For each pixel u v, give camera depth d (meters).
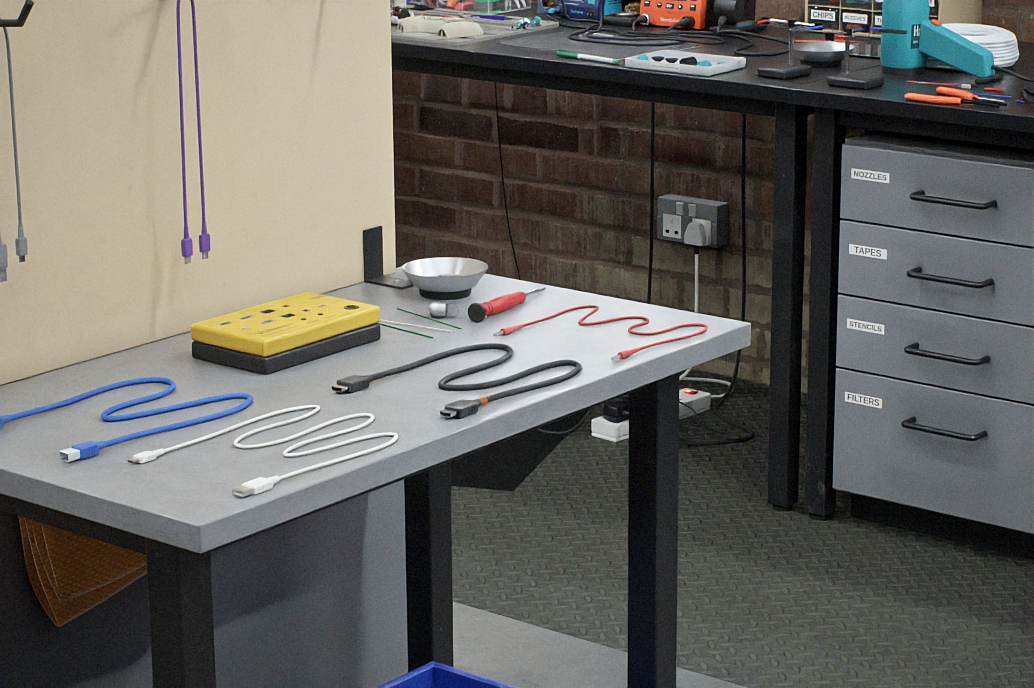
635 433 2.635
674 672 2.716
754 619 3.783
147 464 2.156
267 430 2.249
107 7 2.422
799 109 4.075
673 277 5.099
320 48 2.667
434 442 2.221
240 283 2.629
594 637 3.718
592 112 5.141
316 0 2.651
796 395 4.213
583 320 2.616
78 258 2.445
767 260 4.942
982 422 3.955
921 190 3.931
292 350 2.446
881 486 4.102
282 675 2.886
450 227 5.455
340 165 2.722
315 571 2.902
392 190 2.797
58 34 2.380
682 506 4.291
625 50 4.373
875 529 4.170
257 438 2.226
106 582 2.591
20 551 2.539
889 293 4.014
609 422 4.656
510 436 2.432
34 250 2.399
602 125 5.130
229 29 2.557
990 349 3.918
